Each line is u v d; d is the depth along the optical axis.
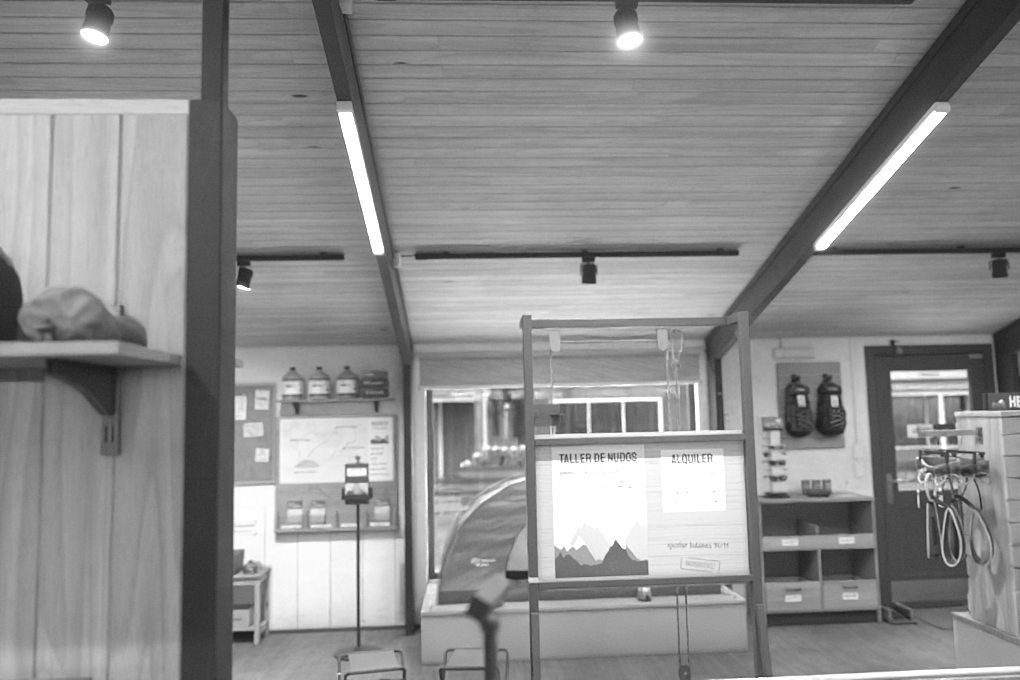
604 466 3.442
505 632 5.293
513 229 4.657
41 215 1.416
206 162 1.442
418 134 3.752
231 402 1.476
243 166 3.945
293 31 3.095
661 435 3.444
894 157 3.626
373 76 3.358
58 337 1.153
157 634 1.360
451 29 3.118
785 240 4.843
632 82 3.458
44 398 1.390
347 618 6.143
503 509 5.671
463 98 3.516
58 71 3.256
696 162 4.067
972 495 3.857
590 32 3.163
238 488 6.187
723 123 3.762
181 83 3.353
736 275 5.379
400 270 5.117
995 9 2.914
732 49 3.286
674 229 4.733
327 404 6.289
